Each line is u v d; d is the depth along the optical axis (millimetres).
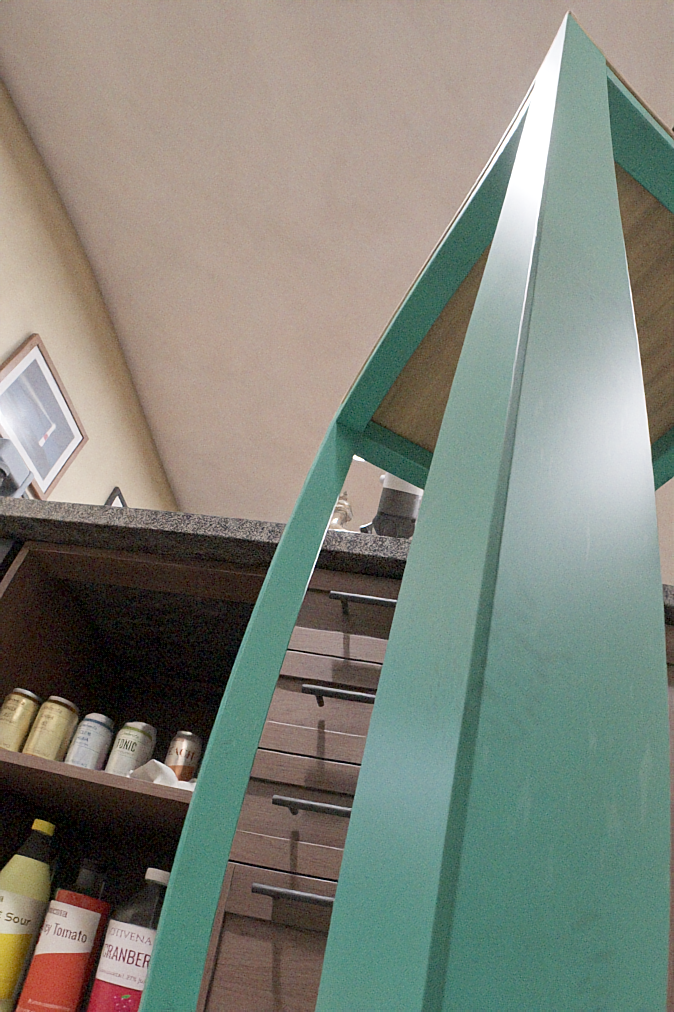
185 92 1235
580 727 88
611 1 1052
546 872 76
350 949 84
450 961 64
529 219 171
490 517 96
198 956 408
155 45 1177
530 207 179
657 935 82
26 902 725
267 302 1719
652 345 577
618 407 132
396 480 1064
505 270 168
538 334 126
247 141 1309
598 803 85
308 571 581
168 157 1349
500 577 90
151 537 882
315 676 826
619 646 99
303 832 733
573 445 115
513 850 74
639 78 1140
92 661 1159
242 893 680
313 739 783
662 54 1105
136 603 1054
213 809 455
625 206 455
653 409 648
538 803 79
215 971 640
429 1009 62
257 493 2518
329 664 837
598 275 164
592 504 110
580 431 118
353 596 841
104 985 681
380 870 84
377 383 619
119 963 695
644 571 112
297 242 1540
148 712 1334
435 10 1087
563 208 175
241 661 511
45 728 826
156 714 1334
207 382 2007
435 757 82
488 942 68
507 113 1220
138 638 1169
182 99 1247
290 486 2470
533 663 87
